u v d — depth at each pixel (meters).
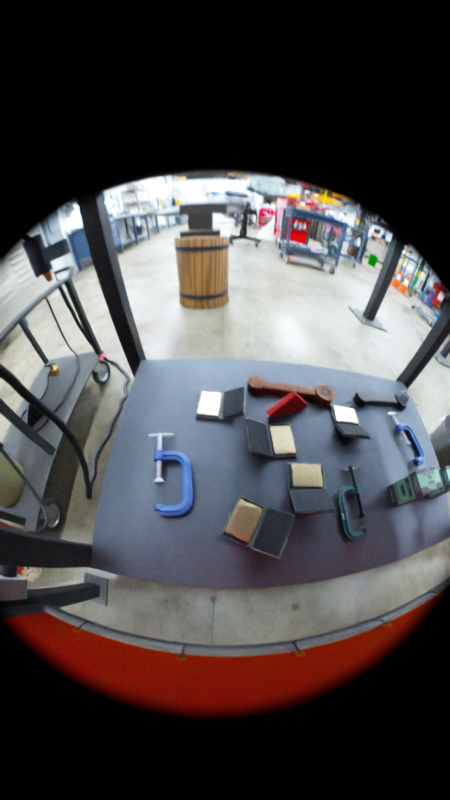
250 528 0.387
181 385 0.585
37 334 1.411
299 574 0.345
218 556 0.371
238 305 1.363
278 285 1.636
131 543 0.382
